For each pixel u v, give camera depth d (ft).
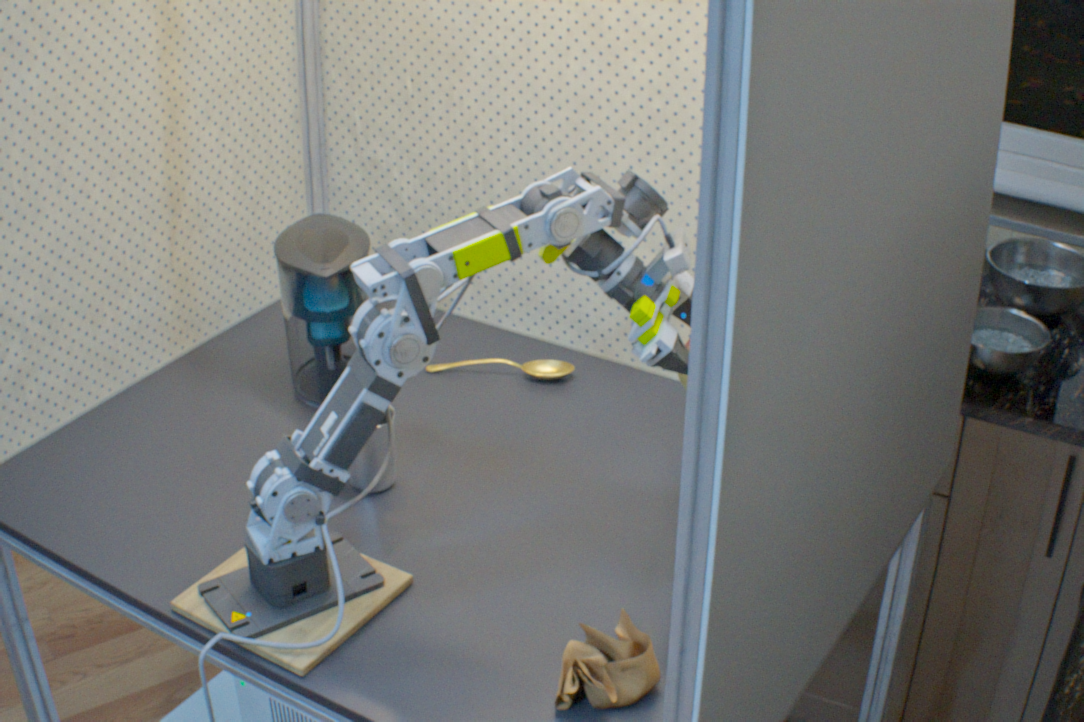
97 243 6.632
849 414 4.593
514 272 7.516
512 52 6.936
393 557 5.834
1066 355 7.465
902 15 4.040
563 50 6.771
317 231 6.729
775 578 4.330
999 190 8.372
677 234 5.573
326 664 5.203
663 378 7.244
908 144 4.425
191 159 7.075
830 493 4.645
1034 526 7.214
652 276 5.532
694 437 3.606
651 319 5.412
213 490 6.250
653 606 5.562
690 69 6.440
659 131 6.672
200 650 5.459
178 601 5.444
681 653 3.971
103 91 6.390
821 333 4.070
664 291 5.527
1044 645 7.622
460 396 7.055
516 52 6.923
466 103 7.223
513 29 6.875
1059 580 7.235
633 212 5.459
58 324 6.530
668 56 6.473
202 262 7.364
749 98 3.129
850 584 5.305
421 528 6.028
